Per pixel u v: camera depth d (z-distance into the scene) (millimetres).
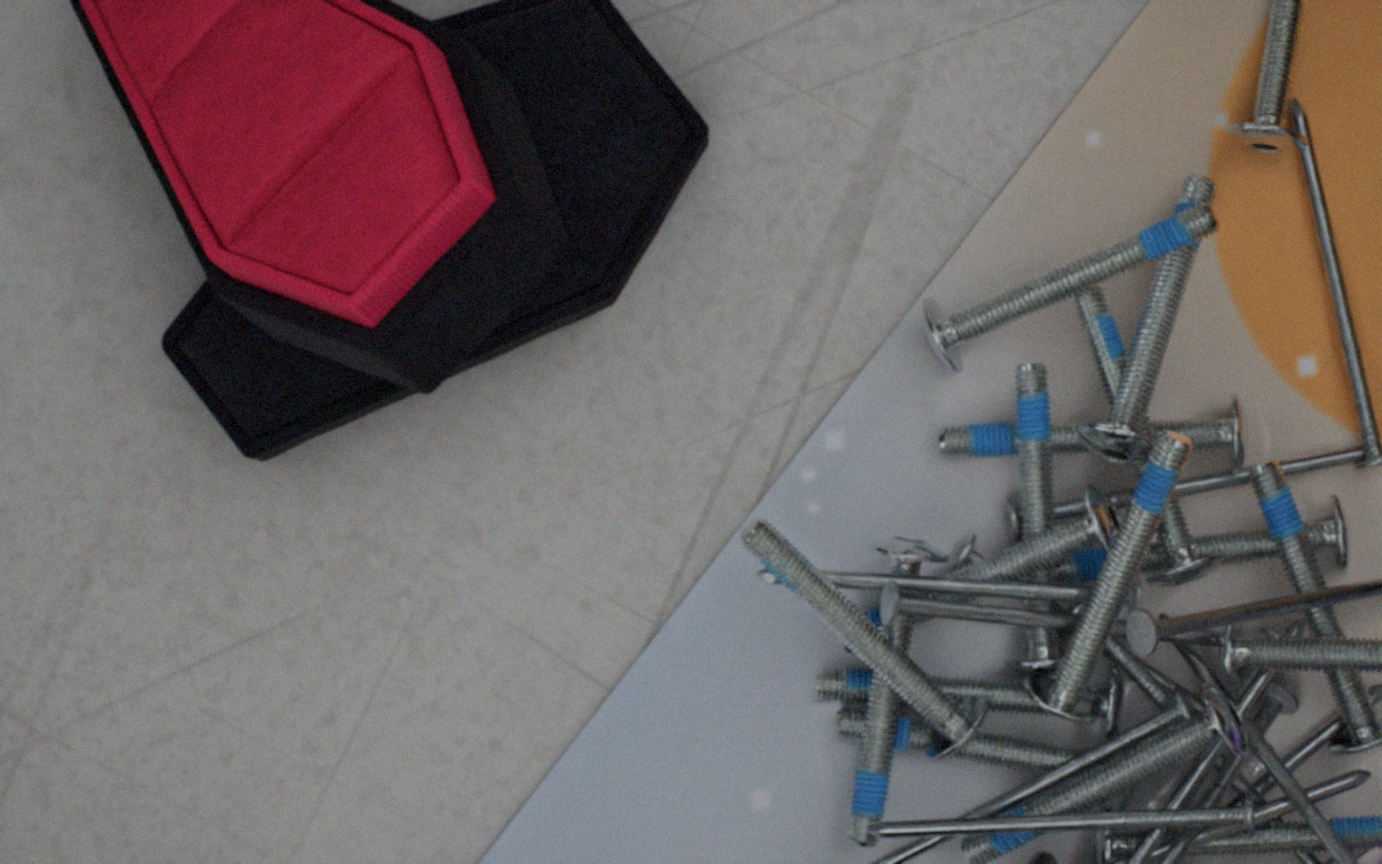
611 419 660
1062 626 642
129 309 661
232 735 658
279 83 608
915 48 663
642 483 660
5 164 662
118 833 658
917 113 662
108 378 661
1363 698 648
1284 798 643
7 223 661
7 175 662
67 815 658
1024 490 648
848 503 659
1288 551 644
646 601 659
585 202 636
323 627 659
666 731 658
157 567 659
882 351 660
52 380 661
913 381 660
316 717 659
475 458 660
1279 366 660
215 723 658
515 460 660
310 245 599
